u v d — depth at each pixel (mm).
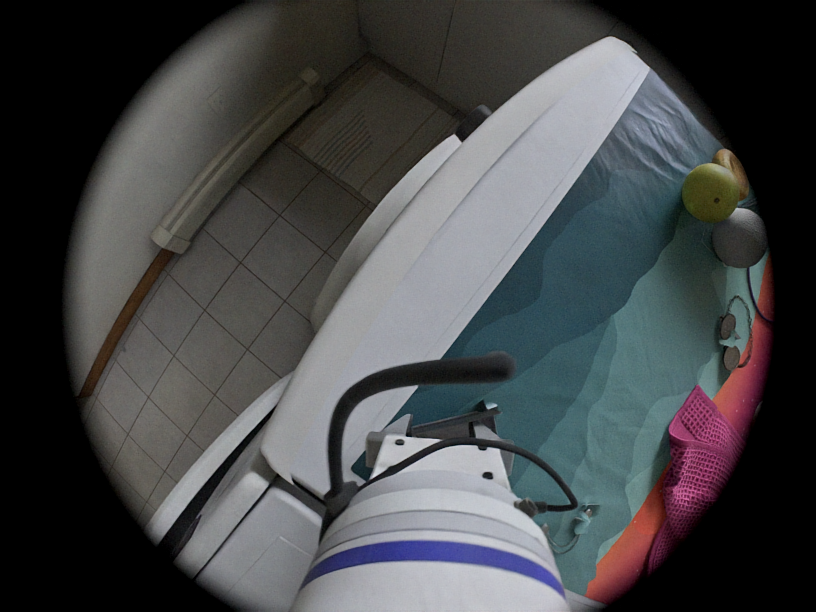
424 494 103
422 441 192
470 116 335
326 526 125
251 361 1179
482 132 290
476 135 290
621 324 293
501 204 287
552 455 281
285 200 1215
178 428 1133
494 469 163
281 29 804
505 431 277
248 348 1181
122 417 1101
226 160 1035
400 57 1122
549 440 281
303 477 260
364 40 1183
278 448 259
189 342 1154
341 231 1233
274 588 255
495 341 279
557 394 283
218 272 1178
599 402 288
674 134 314
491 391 275
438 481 114
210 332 1166
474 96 1090
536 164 292
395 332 273
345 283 472
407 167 1262
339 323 269
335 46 1079
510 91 957
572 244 290
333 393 266
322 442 263
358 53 1231
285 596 255
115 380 1105
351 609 59
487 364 68
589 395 287
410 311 275
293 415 261
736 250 264
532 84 301
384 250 276
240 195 1196
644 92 312
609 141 301
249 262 1192
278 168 1216
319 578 76
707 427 299
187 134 830
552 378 283
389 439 193
